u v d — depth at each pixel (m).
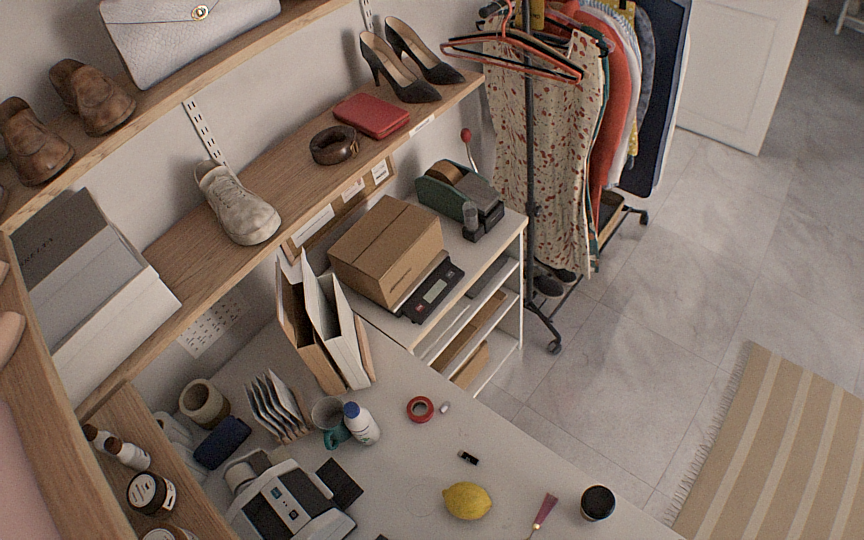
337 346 0.985
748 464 1.502
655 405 1.738
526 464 0.968
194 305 0.804
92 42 0.681
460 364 1.580
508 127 1.483
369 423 0.990
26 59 0.608
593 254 1.720
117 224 0.876
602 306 2.068
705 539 1.383
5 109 0.594
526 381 1.917
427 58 1.151
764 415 1.597
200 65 0.642
